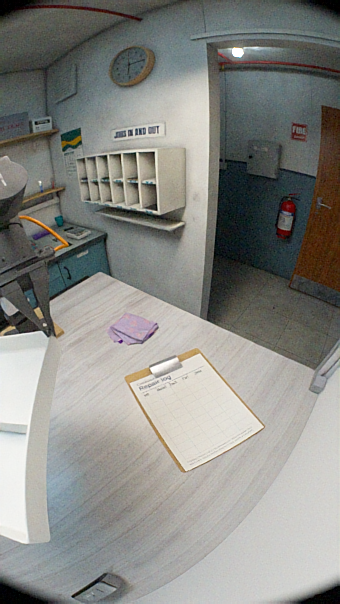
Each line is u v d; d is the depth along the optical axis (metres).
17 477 0.141
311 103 1.089
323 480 0.181
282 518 0.172
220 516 0.284
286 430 0.442
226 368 0.608
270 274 2.505
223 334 0.707
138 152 0.818
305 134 1.357
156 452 0.424
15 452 0.168
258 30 0.244
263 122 1.509
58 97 0.962
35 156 1.368
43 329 0.267
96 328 0.735
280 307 2.063
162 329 0.730
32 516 0.091
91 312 0.796
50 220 1.822
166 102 0.740
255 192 2.068
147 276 1.613
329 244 1.752
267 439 0.431
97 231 1.646
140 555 0.195
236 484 0.348
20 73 0.686
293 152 1.555
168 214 1.179
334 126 1.048
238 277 2.458
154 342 0.688
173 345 0.678
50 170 1.556
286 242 2.187
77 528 0.239
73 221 1.816
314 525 0.103
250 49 0.707
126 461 0.403
